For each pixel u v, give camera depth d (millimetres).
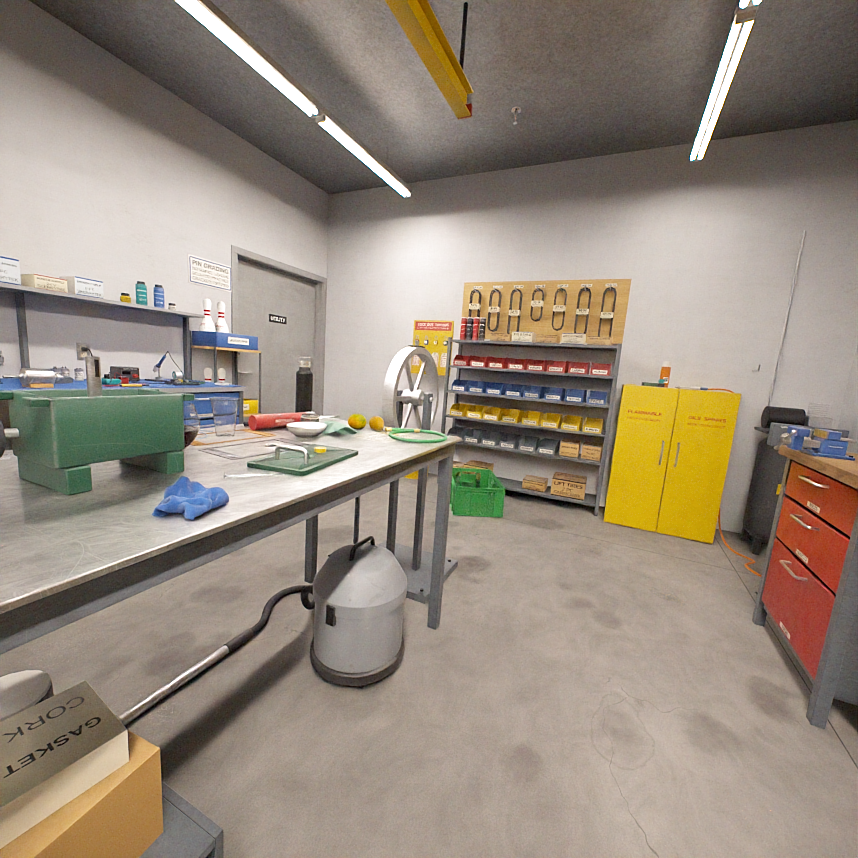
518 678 1507
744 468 3151
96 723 752
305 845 942
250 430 1478
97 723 752
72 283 2405
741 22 1700
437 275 4061
